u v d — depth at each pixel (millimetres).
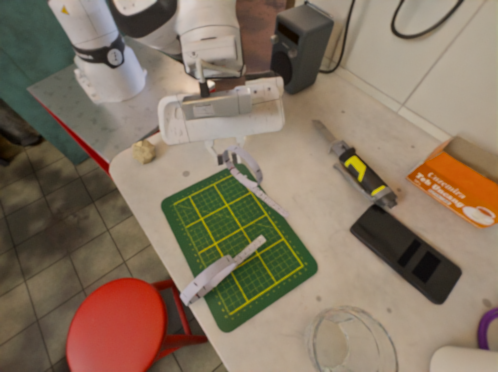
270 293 334
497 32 335
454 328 316
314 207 402
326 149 463
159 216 396
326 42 459
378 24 448
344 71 557
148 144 432
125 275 1054
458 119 429
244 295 333
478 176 341
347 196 412
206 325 319
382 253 355
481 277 347
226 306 327
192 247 367
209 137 369
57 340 936
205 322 321
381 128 488
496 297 334
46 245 1122
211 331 315
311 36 423
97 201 1233
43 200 1238
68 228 1162
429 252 355
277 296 332
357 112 511
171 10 295
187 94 336
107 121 621
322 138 476
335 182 426
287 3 583
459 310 326
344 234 379
